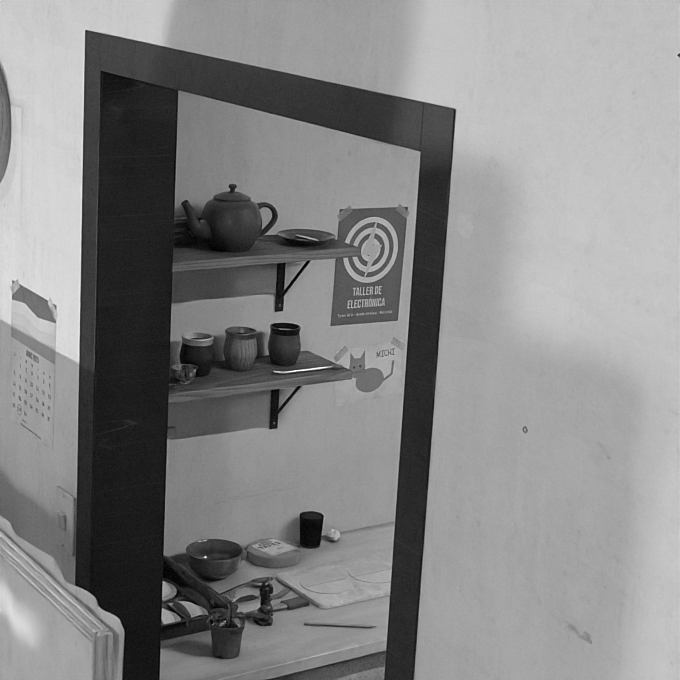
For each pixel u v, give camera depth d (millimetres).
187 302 3949
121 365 3124
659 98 1848
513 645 2155
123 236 3061
